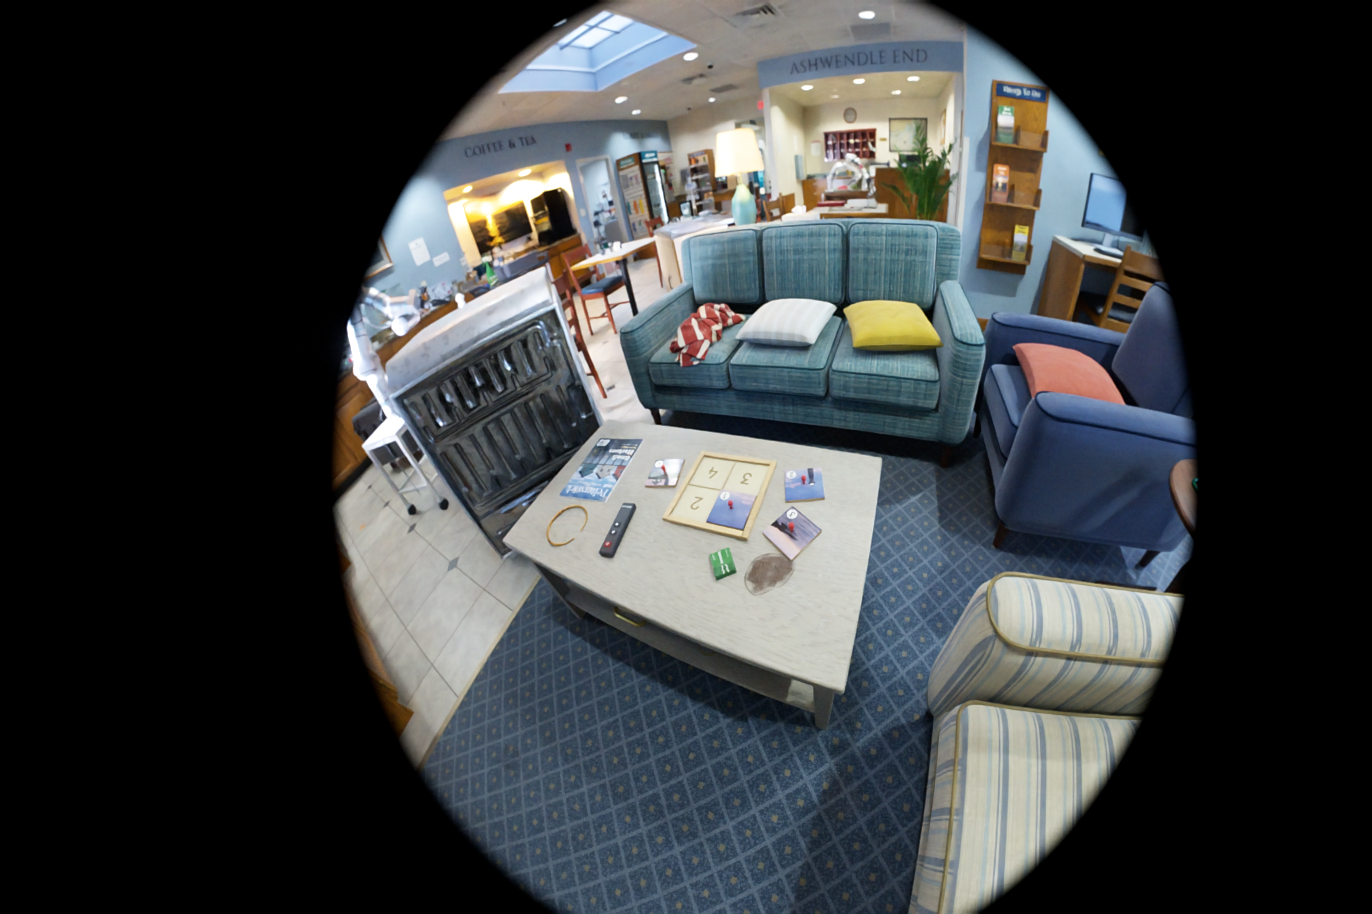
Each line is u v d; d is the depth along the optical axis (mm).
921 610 1101
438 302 1445
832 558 773
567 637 1183
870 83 4285
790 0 2309
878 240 1534
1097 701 447
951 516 1348
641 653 1123
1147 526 831
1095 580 1012
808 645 643
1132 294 1779
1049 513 964
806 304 1584
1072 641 418
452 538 1639
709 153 7014
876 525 1378
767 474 972
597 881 642
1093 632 409
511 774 831
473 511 1276
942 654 694
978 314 2471
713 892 633
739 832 734
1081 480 852
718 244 1828
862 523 828
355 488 2323
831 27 2986
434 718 937
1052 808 367
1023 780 408
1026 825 363
